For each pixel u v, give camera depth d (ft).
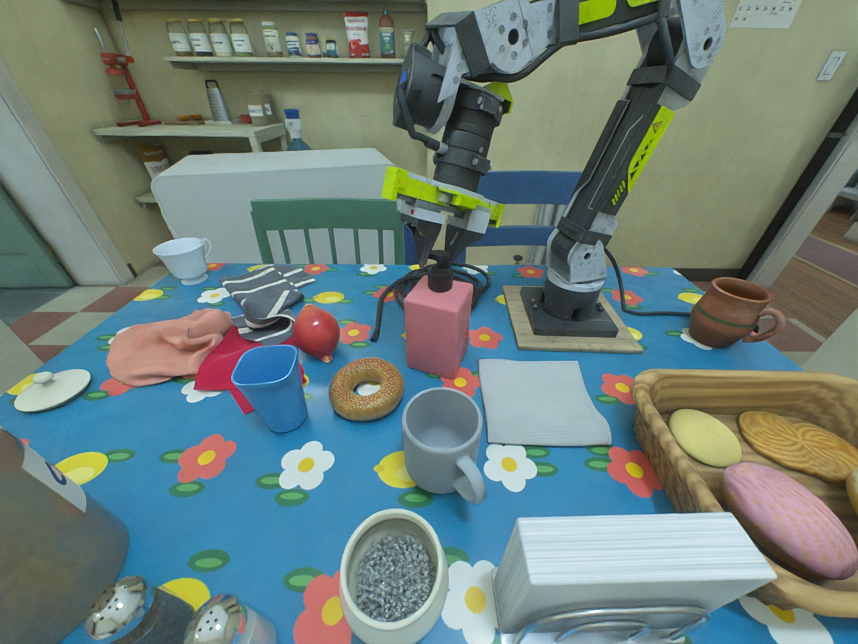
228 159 4.095
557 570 0.632
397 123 1.155
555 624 0.808
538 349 1.775
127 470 1.221
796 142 5.923
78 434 1.342
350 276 2.444
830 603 0.749
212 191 3.593
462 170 1.216
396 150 8.266
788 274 7.952
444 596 0.822
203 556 1.003
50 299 6.778
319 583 0.952
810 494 0.997
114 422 1.390
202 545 1.027
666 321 2.016
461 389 1.556
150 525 1.072
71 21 6.184
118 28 6.897
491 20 0.991
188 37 6.979
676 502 1.114
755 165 6.156
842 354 3.619
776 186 6.380
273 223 2.822
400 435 1.351
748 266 7.082
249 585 0.947
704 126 5.779
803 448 1.258
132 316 2.010
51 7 5.858
